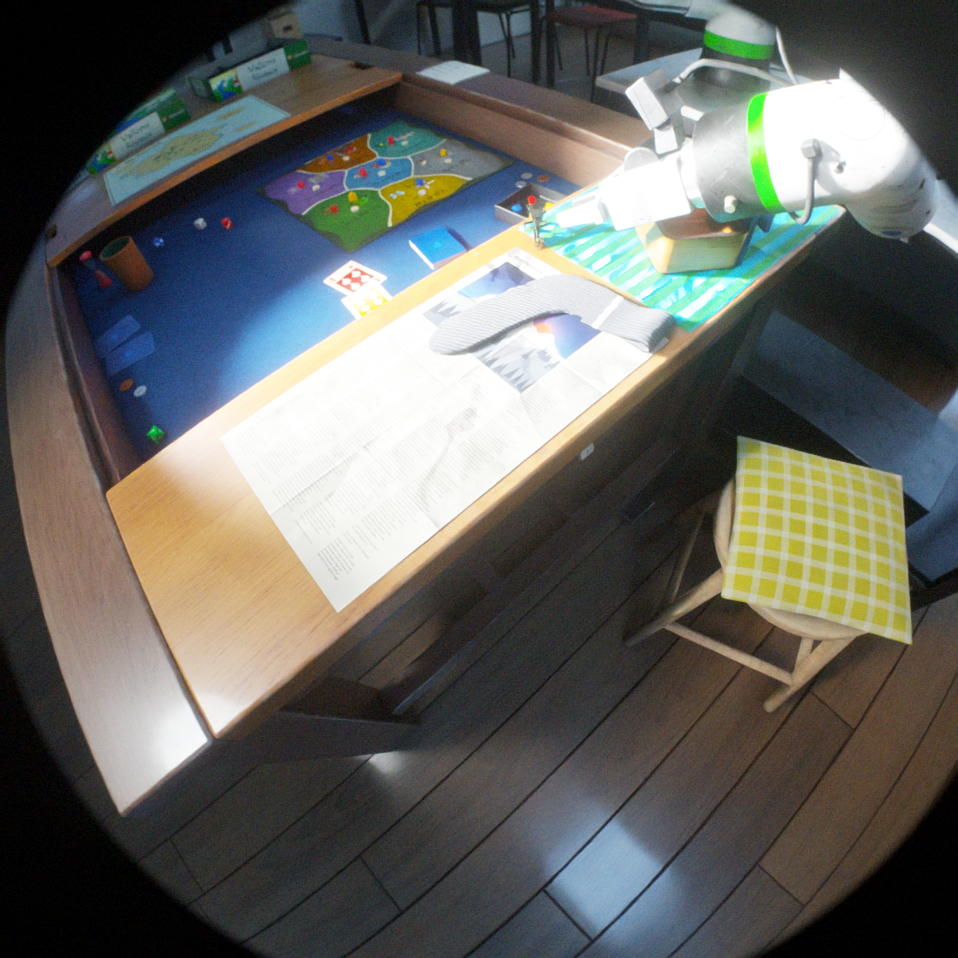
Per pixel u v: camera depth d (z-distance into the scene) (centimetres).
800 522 65.8
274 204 86.5
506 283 54.5
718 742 94.7
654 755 94.5
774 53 292.3
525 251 57.5
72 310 69.4
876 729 92.2
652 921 79.1
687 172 39.5
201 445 45.8
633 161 42.8
